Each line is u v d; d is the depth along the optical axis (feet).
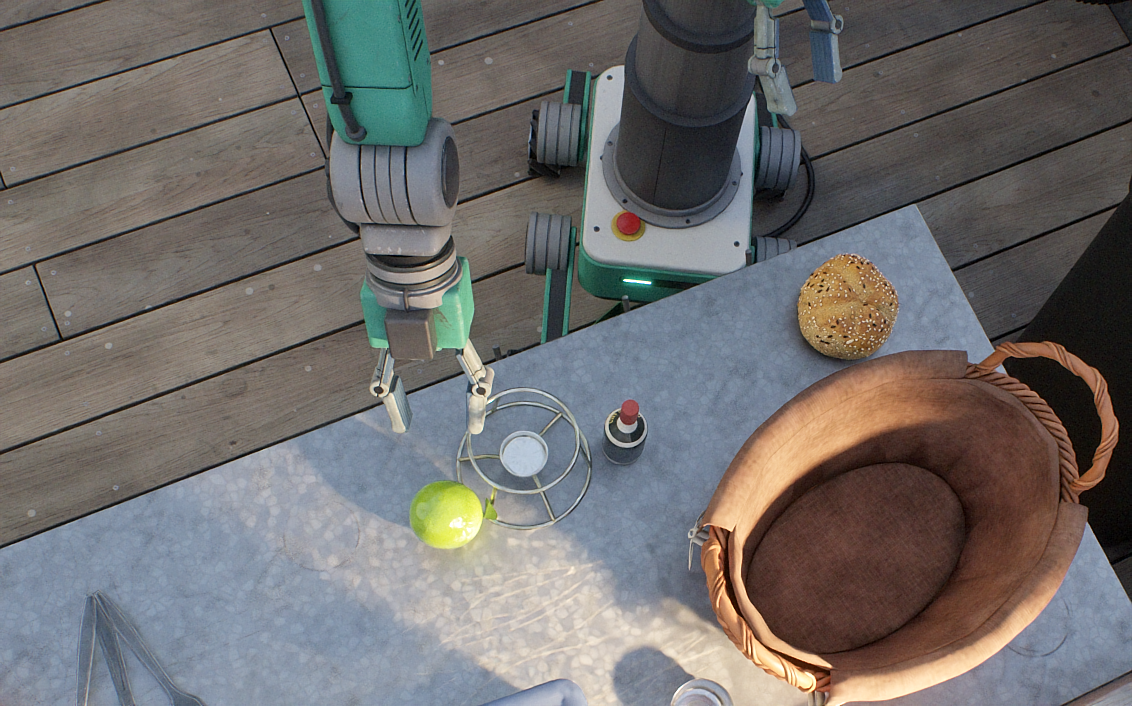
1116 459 6.281
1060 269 7.435
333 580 3.560
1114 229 5.517
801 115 7.510
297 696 3.462
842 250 4.043
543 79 7.365
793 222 7.269
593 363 3.834
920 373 3.384
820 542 3.710
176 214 6.871
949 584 3.702
